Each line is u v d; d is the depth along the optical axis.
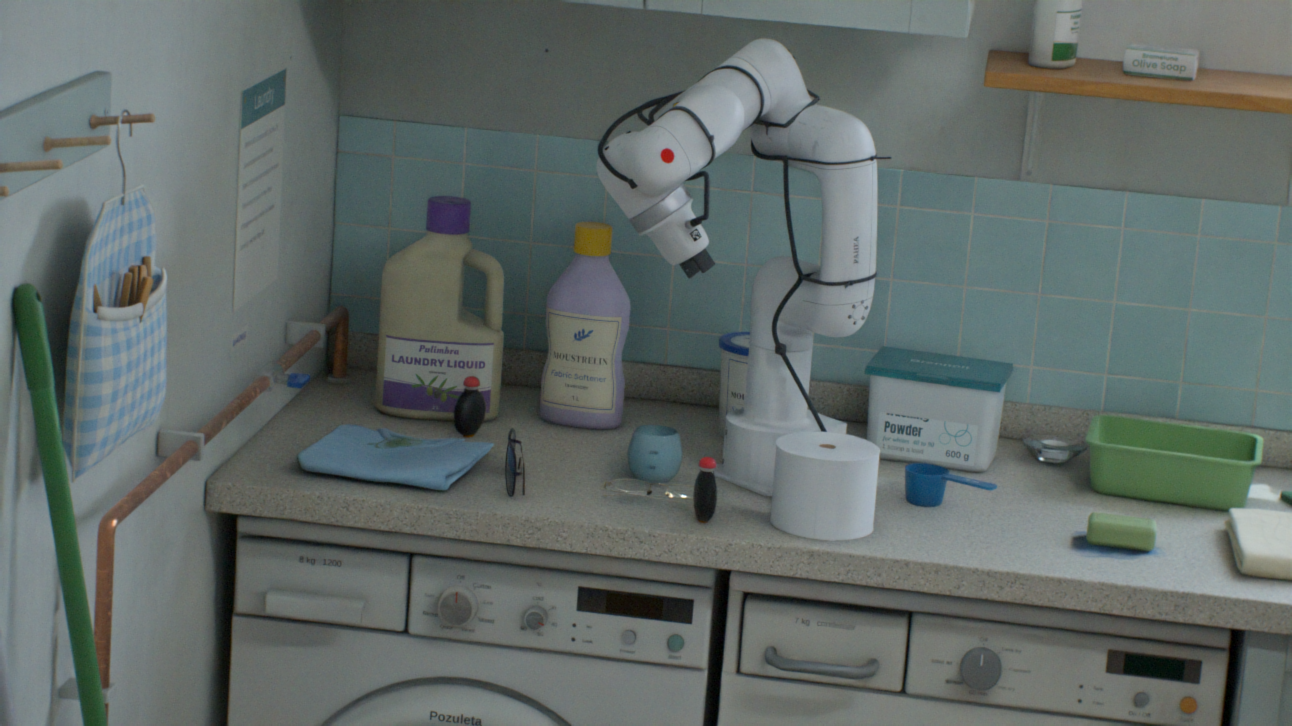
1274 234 3.945
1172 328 3.992
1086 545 3.587
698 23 3.994
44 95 2.818
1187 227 3.959
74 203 2.970
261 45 3.637
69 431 2.904
